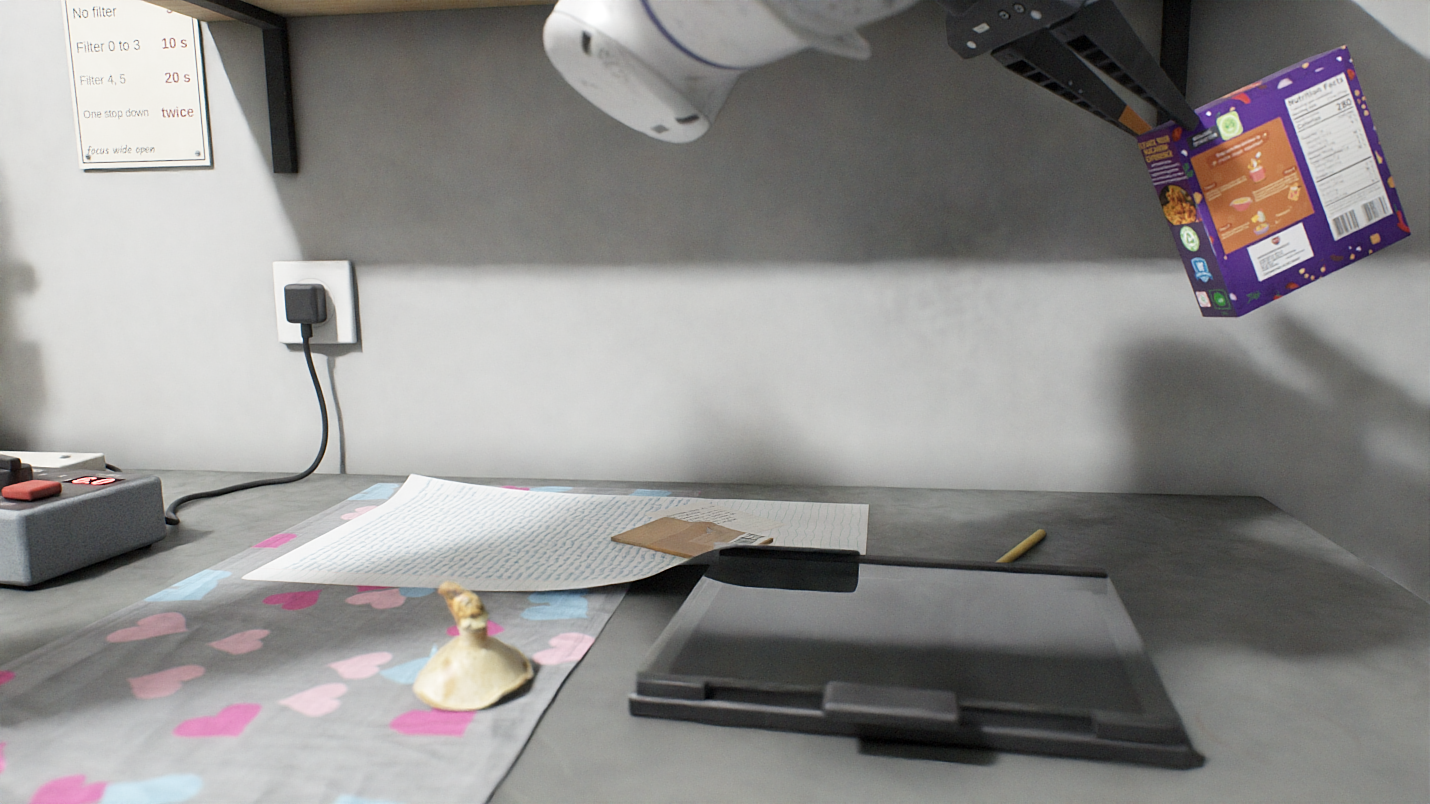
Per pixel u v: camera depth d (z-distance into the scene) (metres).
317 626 0.604
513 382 0.984
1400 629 0.582
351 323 0.990
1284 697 0.497
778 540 0.768
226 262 1.011
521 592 0.659
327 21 0.956
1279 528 0.788
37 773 0.437
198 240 1.012
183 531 0.818
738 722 0.472
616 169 0.936
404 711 0.489
